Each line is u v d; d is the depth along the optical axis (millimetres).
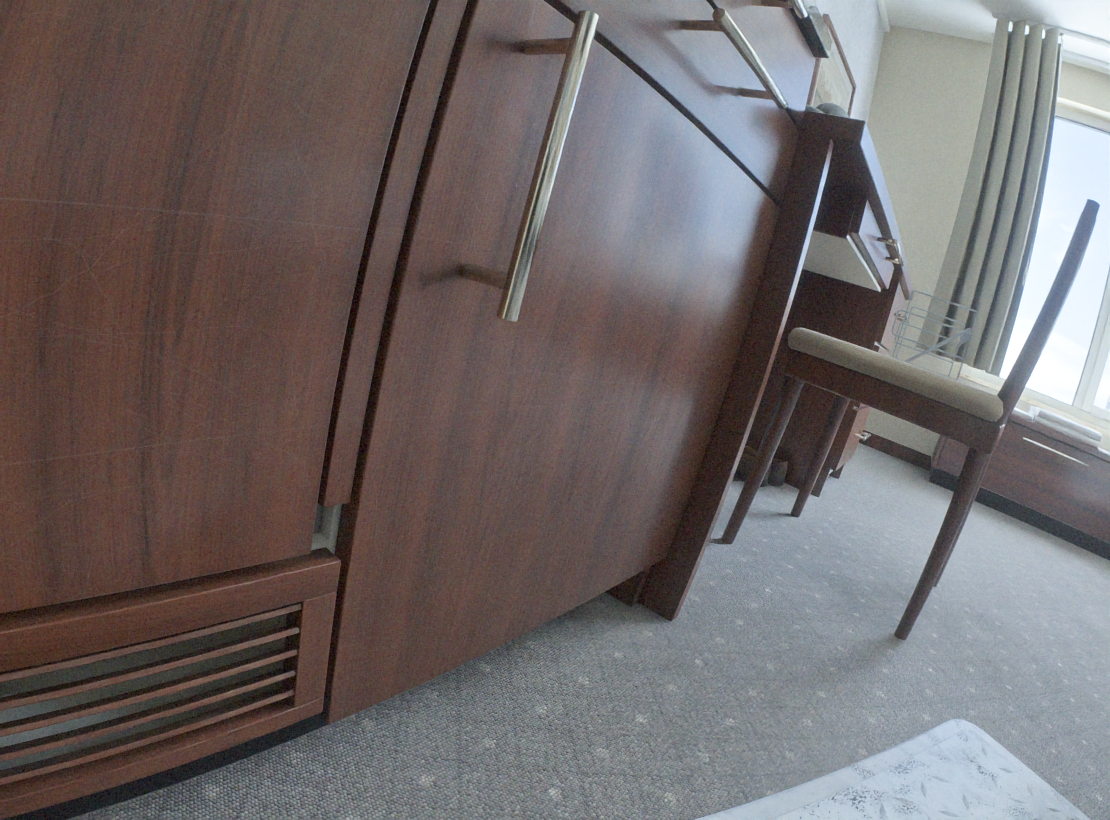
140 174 188
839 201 882
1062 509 2072
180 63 181
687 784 524
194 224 214
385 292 307
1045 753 609
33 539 198
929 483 2493
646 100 411
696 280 581
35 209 162
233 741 323
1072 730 667
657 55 400
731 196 580
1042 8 1817
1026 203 2135
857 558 1279
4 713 267
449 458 392
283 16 203
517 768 507
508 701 599
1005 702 745
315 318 277
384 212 287
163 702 340
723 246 605
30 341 177
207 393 246
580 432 510
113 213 186
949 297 2460
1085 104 2082
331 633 374
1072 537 2075
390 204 288
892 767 341
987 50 2387
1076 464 2029
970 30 2355
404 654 432
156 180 194
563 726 579
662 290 533
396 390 335
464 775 483
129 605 246
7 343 170
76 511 211
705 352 665
